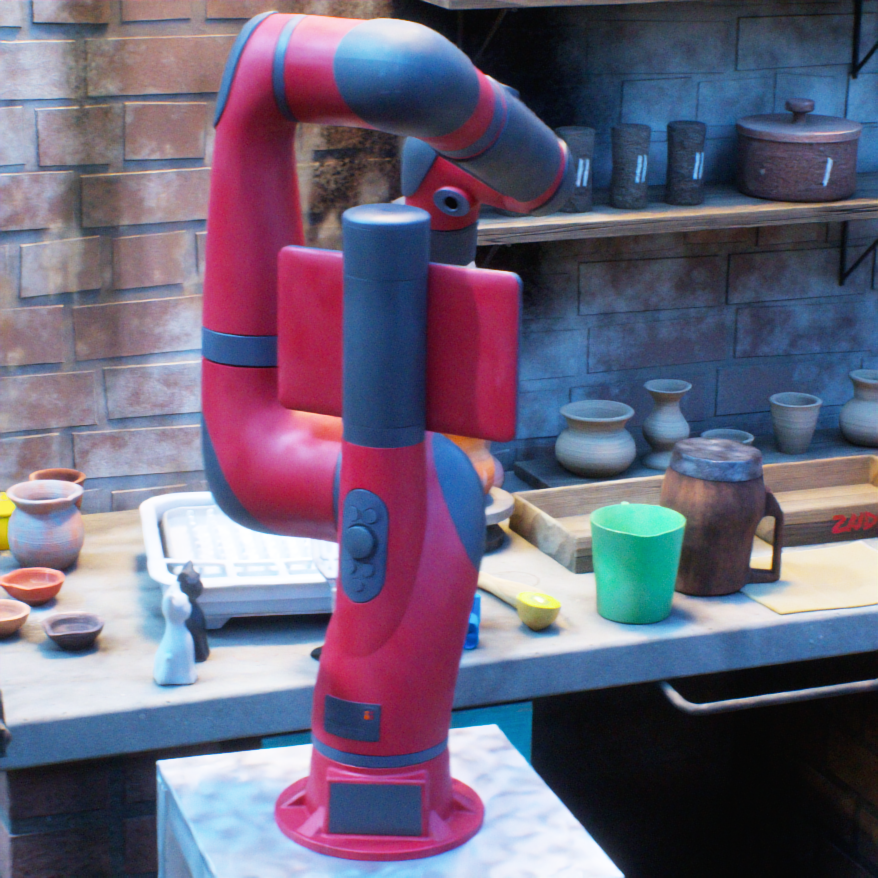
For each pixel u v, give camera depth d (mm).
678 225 3505
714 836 4063
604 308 3735
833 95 3783
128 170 3417
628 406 3650
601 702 3914
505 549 3384
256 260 2526
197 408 3542
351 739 2476
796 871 3819
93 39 3347
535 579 3273
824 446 3795
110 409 3495
